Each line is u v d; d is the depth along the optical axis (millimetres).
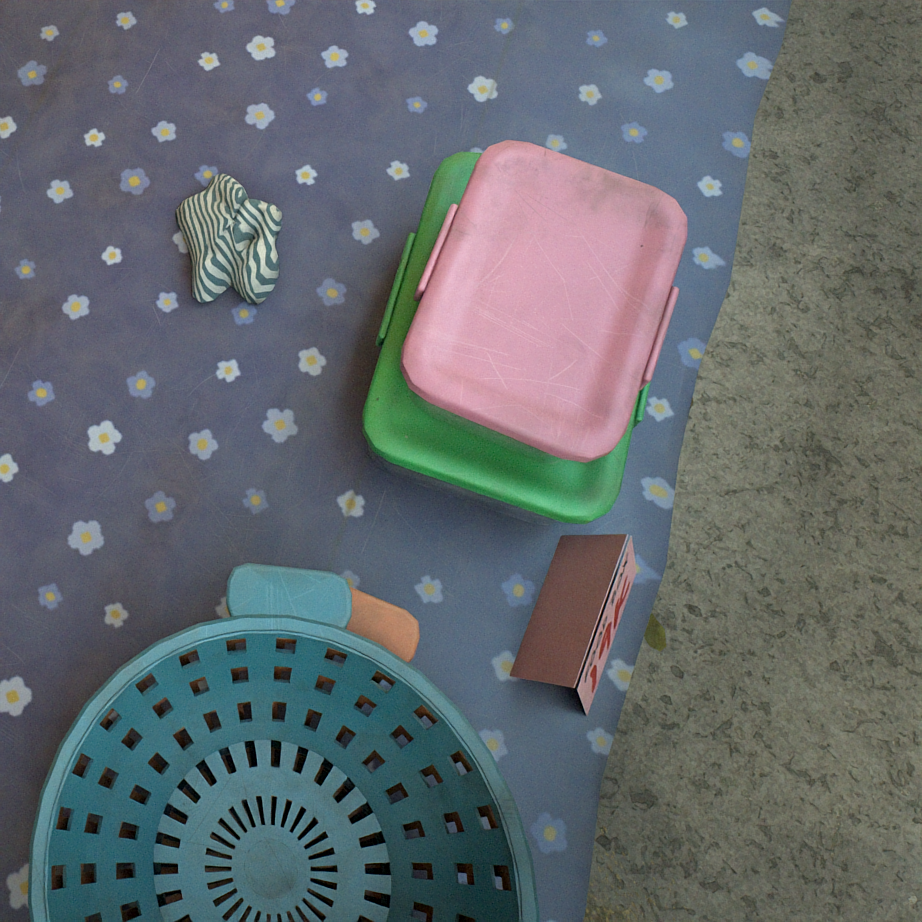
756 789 1283
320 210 794
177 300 776
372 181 800
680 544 1397
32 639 695
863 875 1241
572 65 823
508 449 645
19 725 675
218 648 601
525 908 533
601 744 645
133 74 854
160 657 593
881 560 1369
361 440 726
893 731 1295
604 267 618
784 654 1337
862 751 1289
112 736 599
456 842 578
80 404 753
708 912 1240
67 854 575
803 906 1235
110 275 788
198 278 760
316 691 618
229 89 841
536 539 692
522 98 816
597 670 644
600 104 809
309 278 774
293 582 603
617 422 580
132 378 757
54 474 735
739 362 1481
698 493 1419
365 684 598
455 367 603
